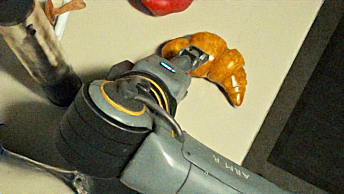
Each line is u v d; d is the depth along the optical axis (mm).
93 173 460
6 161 743
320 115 1511
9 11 545
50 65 647
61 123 470
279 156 1479
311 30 1605
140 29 801
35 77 675
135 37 797
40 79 676
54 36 627
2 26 549
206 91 764
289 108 1527
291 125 1506
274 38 786
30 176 735
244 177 494
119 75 564
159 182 464
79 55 792
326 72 1553
